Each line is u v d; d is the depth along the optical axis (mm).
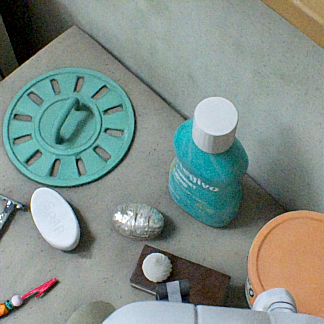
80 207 829
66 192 839
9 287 781
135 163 857
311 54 567
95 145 865
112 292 779
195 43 733
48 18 1090
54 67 927
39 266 793
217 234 812
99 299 775
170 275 747
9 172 852
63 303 772
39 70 925
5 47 1065
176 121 885
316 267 664
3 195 813
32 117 885
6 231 814
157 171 852
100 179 847
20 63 1491
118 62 930
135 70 942
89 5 902
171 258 756
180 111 917
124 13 828
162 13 744
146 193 838
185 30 730
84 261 797
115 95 900
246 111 753
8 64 1108
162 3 726
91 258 798
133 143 870
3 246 805
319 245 675
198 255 800
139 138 874
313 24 265
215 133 612
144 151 865
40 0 1055
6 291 778
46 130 874
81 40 948
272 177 825
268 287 656
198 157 669
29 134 875
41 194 803
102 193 838
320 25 262
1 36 1034
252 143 802
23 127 878
